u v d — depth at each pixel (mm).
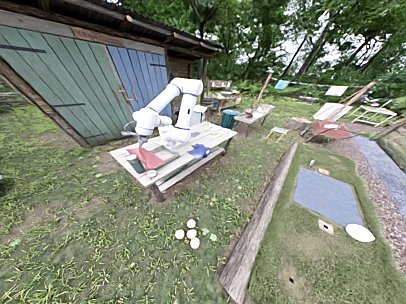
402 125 3154
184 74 3252
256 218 1168
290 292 684
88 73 1524
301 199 1249
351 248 898
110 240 1053
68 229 1094
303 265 791
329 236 967
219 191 1595
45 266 888
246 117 2679
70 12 1234
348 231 1001
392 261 839
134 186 1545
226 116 3190
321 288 707
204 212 1337
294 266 790
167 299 809
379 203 1658
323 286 724
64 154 1944
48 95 1403
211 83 4237
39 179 1489
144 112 627
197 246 1039
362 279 762
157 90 2330
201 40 2153
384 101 6644
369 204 1244
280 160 2291
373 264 822
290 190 1336
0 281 812
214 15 9286
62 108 1552
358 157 2715
